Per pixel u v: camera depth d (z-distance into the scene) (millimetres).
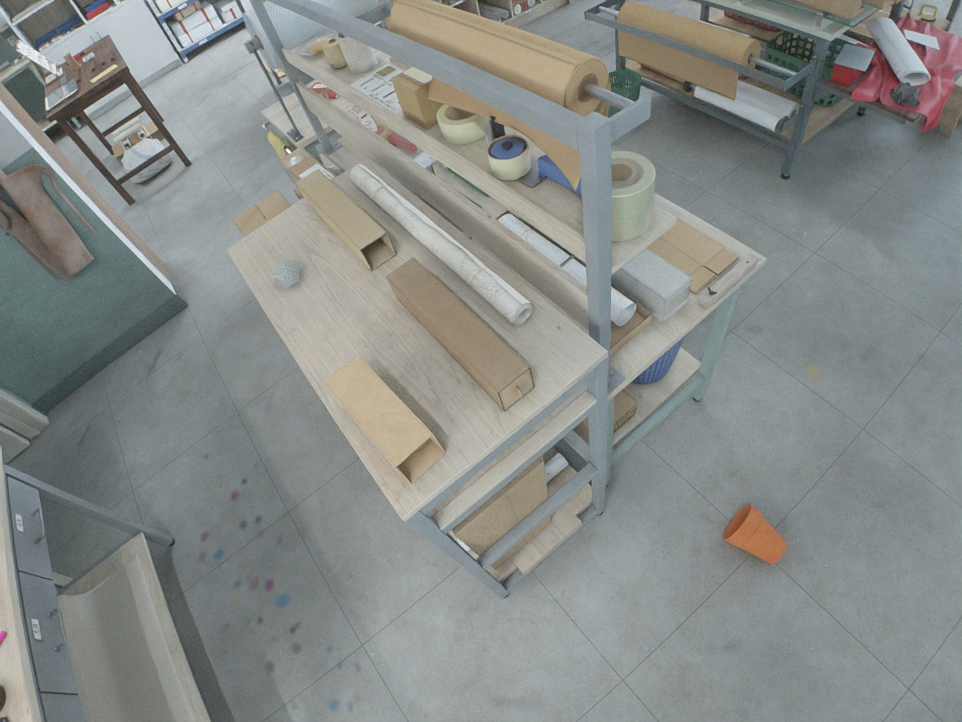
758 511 1512
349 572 1772
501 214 1446
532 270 1041
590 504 1651
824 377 1803
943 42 1908
